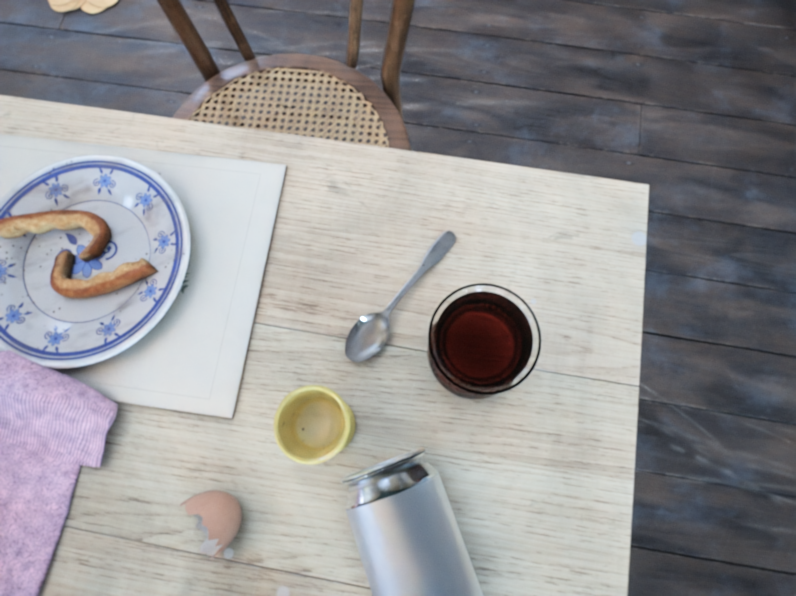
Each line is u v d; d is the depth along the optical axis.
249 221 0.434
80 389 0.381
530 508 0.374
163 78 1.380
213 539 0.339
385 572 0.309
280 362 0.406
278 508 0.378
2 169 0.452
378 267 0.425
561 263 0.423
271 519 0.376
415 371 0.402
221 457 0.388
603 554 0.365
